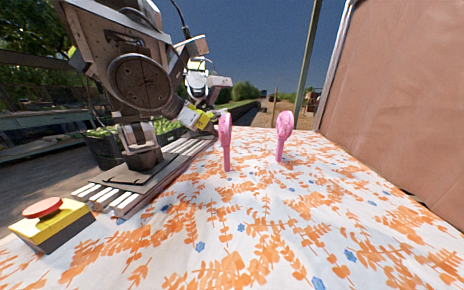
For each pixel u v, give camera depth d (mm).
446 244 227
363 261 204
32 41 4794
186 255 212
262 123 4674
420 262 203
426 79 336
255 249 220
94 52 123
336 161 515
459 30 285
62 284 179
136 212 290
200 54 210
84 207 249
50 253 212
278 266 198
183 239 235
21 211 1111
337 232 247
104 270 193
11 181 1501
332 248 221
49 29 4806
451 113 279
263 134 879
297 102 1934
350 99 622
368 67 538
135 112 313
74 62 139
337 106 715
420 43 348
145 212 290
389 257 209
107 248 221
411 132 351
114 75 110
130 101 125
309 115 6608
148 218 276
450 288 175
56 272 191
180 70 221
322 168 466
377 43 503
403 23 411
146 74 125
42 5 3809
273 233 245
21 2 3481
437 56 318
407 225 260
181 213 287
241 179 404
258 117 5984
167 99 149
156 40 152
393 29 443
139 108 133
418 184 332
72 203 251
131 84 120
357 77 586
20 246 224
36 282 181
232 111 4497
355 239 235
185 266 198
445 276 187
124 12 122
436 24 321
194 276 187
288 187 369
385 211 292
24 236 195
